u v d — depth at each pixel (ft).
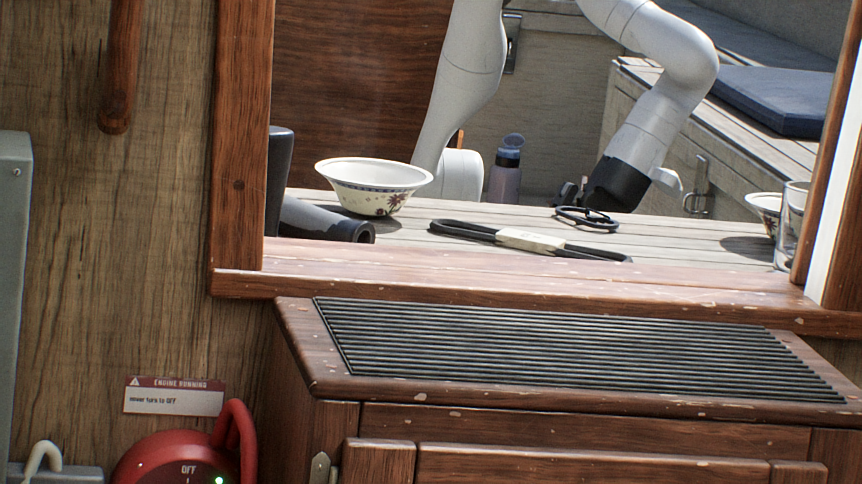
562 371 5.871
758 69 11.922
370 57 12.350
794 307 6.634
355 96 12.389
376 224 8.190
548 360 5.951
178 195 6.230
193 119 6.185
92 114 6.128
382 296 6.363
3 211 5.812
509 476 5.708
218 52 6.116
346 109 12.397
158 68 6.131
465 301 6.414
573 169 15.551
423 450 5.646
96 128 6.139
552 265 6.749
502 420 5.730
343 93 12.371
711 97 11.868
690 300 6.563
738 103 11.491
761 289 6.795
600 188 9.951
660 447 5.834
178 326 6.323
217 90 6.141
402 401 5.657
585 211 8.705
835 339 6.728
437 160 10.956
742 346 6.307
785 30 14.497
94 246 6.220
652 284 6.716
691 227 8.788
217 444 6.321
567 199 9.878
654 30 10.009
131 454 6.335
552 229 8.459
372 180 8.415
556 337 6.179
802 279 6.881
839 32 13.827
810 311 6.636
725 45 13.874
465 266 6.608
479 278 6.506
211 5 6.116
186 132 6.190
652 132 9.937
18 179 5.799
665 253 8.308
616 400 5.765
